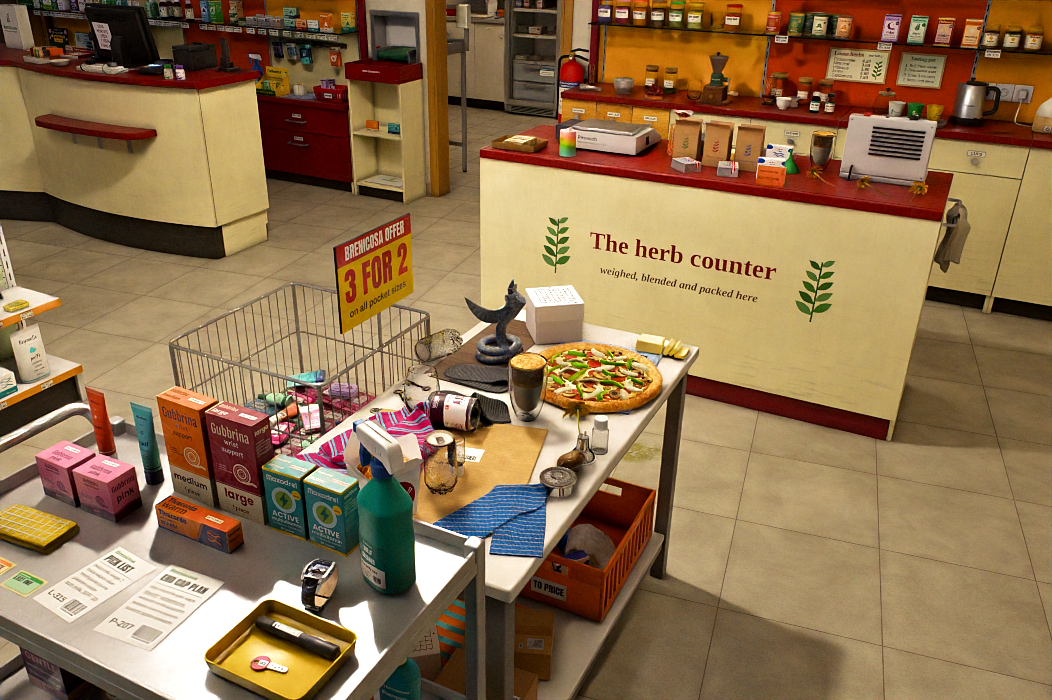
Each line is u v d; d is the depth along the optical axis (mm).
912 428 3515
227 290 4699
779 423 3533
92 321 4312
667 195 3427
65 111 5082
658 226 3493
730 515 2976
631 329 3727
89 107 4962
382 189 6265
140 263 5043
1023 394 3789
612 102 5024
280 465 1368
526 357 1989
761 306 3427
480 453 1879
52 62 5003
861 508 3024
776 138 4711
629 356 2281
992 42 4314
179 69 4676
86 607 1247
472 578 1346
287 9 6073
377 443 1196
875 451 3356
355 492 1338
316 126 6271
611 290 3699
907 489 3131
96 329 4230
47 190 5553
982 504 3057
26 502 1469
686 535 2874
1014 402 3723
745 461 3278
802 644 2445
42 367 3415
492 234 3859
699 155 3573
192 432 1413
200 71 4965
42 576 1305
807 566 2744
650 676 2332
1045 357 4122
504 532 1631
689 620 2523
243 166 5109
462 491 1753
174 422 1426
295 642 1176
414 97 6010
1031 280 4416
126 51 5022
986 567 2754
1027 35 4256
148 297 4595
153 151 4907
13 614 1234
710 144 3488
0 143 5480
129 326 4267
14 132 5438
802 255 3278
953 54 4564
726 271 3437
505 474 1809
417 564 1344
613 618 2283
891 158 3287
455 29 9152
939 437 3456
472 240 5503
